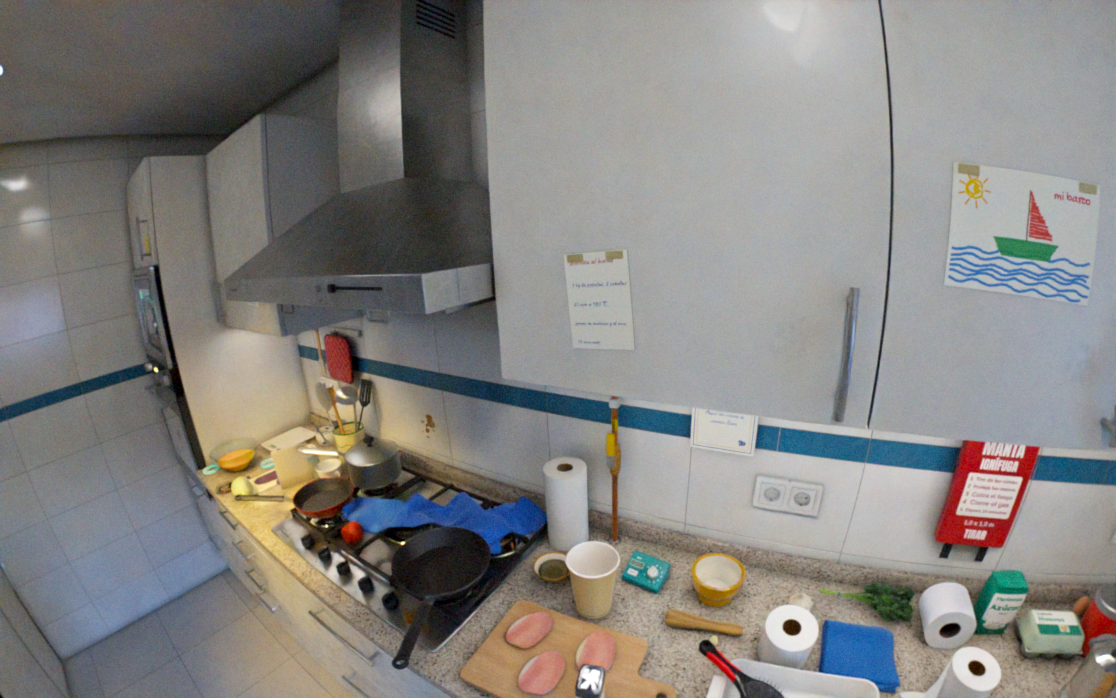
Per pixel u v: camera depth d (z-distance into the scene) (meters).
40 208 1.059
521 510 1.190
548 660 0.726
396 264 0.655
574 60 0.580
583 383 0.706
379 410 1.580
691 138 0.534
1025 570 0.631
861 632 0.684
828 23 0.410
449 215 0.836
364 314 1.486
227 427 1.523
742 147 0.506
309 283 0.768
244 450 1.516
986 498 0.635
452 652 0.766
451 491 1.360
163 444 1.671
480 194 1.042
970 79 0.345
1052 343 0.359
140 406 1.567
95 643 1.176
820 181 0.470
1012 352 0.390
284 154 1.141
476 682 0.682
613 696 0.650
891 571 0.800
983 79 0.336
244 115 1.613
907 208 0.425
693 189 0.550
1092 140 0.278
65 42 0.569
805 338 0.524
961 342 0.423
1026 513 0.624
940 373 0.444
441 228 0.767
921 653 0.613
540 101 0.622
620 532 1.137
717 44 0.483
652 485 1.072
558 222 0.659
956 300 0.417
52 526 1.114
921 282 0.436
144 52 0.811
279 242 0.995
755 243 0.529
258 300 0.915
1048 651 0.459
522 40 0.609
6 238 0.934
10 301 0.982
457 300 0.673
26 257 1.032
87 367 1.328
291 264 0.853
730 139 0.510
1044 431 0.378
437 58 0.944
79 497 1.258
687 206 0.560
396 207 0.806
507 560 1.045
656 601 0.894
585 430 1.131
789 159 0.481
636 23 0.523
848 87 0.423
